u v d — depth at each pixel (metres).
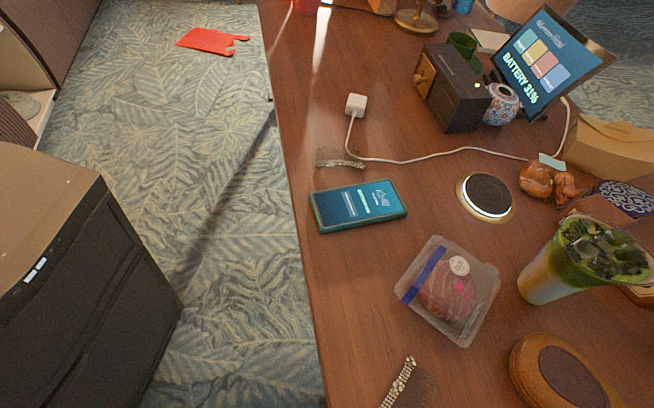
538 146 0.714
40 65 1.782
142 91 2.089
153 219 1.566
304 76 0.791
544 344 0.418
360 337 0.459
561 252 0.406
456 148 0.687
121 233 0.817
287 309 1.369
